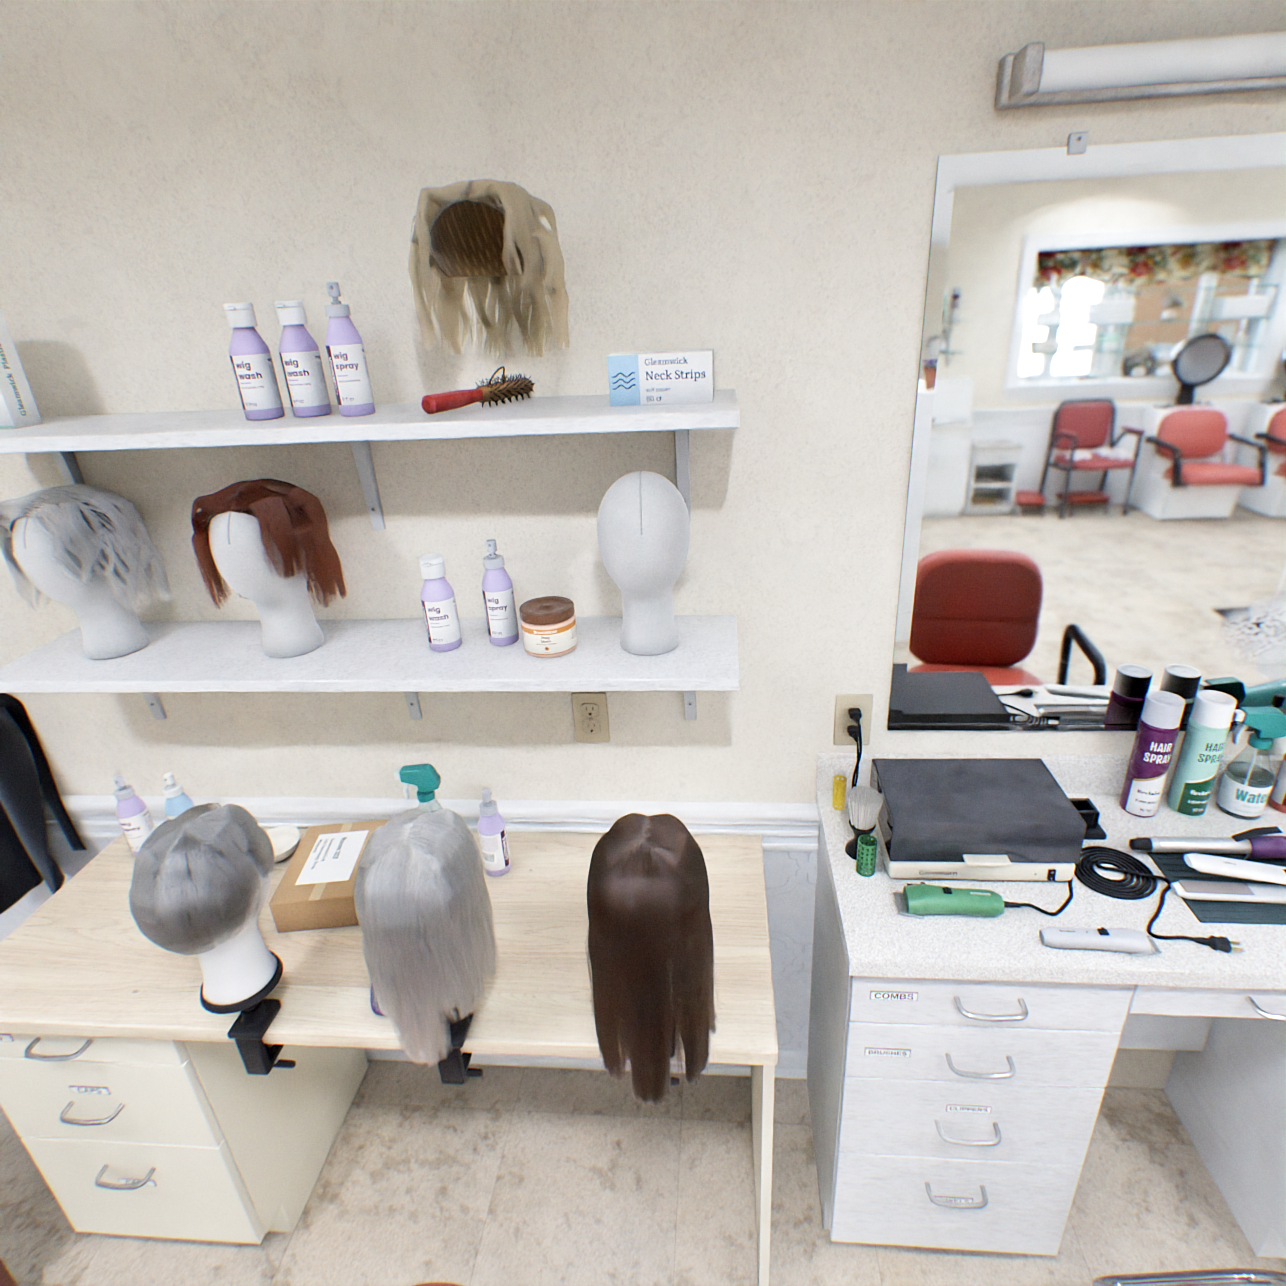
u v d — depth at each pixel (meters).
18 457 1.394
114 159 1.180
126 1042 1.281
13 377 1.200
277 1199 1.560
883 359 1.206
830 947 1.420
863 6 1.029
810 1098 1.789
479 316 1.187
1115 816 1.410
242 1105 1.450
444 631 1.293
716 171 1.121
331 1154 1.758
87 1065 1.316
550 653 1.260
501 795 1.617
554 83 1.093
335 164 1.158
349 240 1.200
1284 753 1.428
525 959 1.294
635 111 1.099
